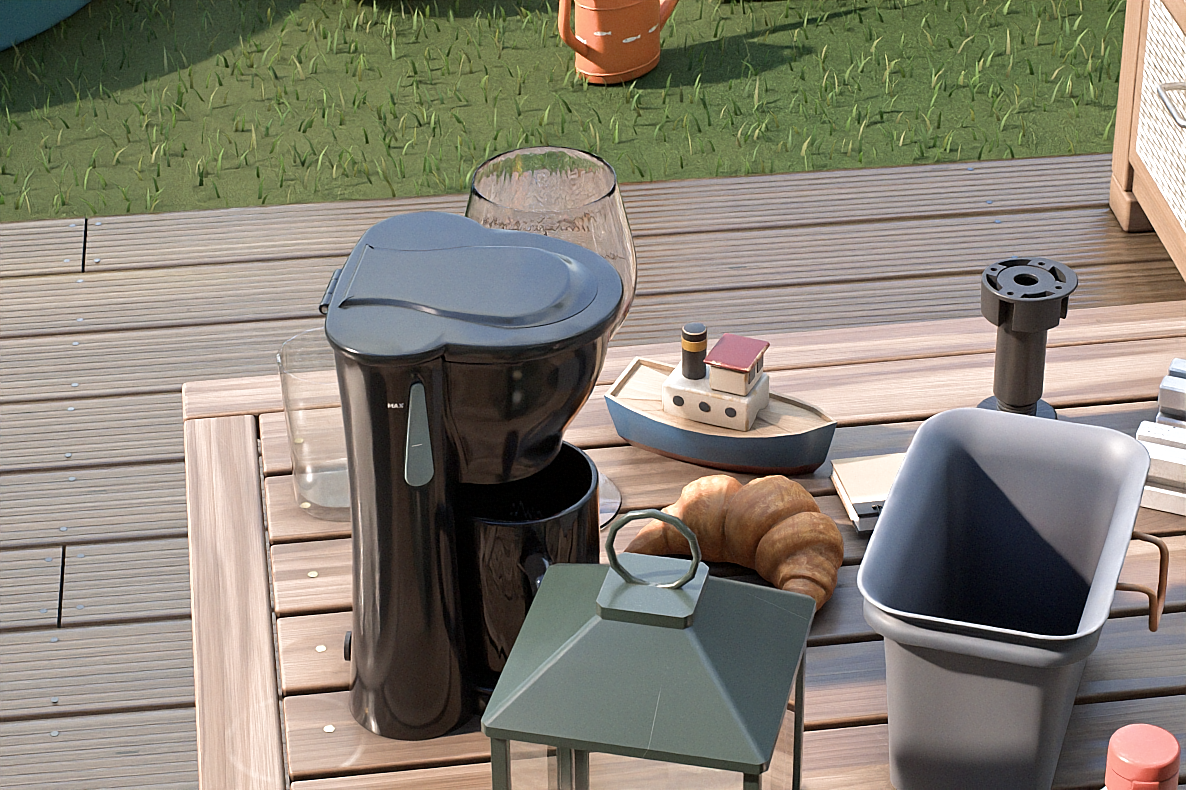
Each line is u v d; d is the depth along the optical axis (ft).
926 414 6.418
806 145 12.793
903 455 6.194
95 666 9.678
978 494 5.591
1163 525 6.035
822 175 12.614
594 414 6.427
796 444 6.128
